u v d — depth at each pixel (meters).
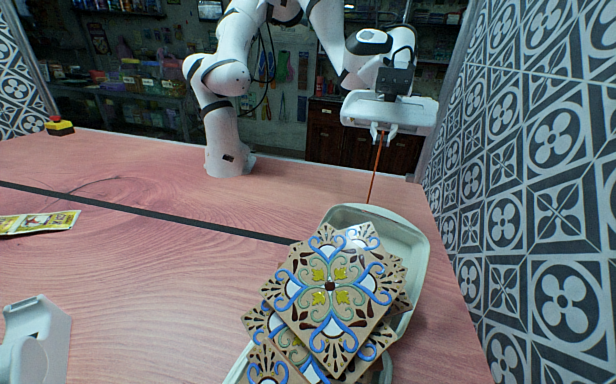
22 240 0.582
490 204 0.485
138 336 0.417
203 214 0.712
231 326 0.441
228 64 0.704
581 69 0.331
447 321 0.477
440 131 0.846
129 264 0.543
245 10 0.752
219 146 0.855
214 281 0.520
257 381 0.300
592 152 0.296
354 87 0.665
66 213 0.664
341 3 0.683
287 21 0.824
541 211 0.357
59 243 0.582
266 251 0.604
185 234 0.636
